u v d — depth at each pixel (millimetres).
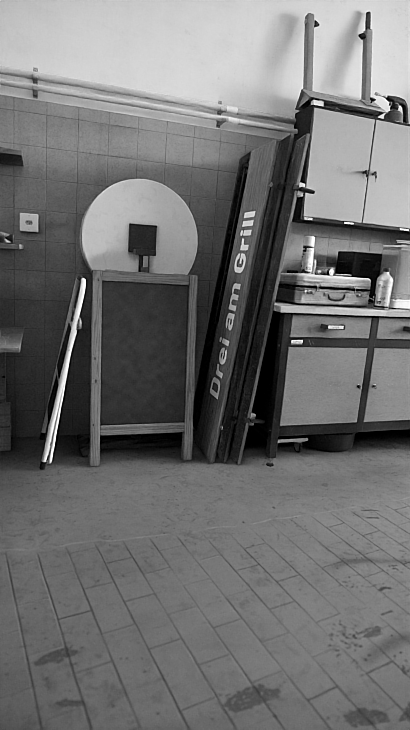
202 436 2655
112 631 1346
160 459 2509
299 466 2547
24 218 2387
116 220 2409
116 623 1375
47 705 1108
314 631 1399
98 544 1742
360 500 2219
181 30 2471
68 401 2702
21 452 2467
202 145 2623
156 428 2440
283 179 2277
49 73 2330
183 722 1093
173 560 1682
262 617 1441
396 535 1944
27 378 2606
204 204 2697
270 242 2326
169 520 1936
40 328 2570
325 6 2671
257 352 2394
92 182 2492
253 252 2322
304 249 2475
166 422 2462
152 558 1684
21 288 2498
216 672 1235
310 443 2797
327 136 2631
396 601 1551
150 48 2444
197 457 2568
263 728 1092
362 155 2720
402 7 2811
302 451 2756
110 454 2524
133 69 2442
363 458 2717
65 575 1562
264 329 2380
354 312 2436
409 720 1135
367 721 1126
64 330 2546
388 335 2568
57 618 1377
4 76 2275
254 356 2393
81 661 1237
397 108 2803
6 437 2455
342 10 2705
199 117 2519
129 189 2396
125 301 2337
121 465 2404
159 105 2439
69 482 2189
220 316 2621
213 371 2619
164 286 2390
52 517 1894
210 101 2593
